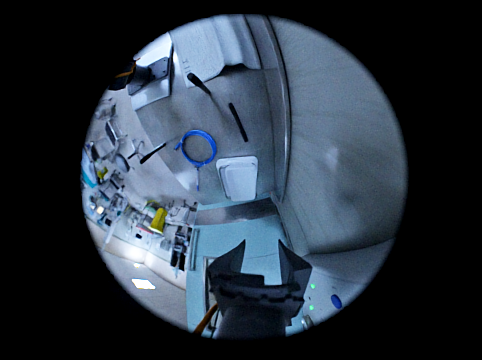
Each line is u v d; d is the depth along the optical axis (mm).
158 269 1363
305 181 180
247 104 197
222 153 298
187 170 325
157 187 1445
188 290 188
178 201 1849
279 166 301
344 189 72
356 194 52
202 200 476
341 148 67
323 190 120
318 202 138
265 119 231
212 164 323
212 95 167
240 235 475
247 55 87
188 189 403
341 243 64
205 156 296
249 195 363
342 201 76
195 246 444
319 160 118
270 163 348
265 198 642
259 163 343
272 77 114
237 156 313
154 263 1529
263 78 143
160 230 1388
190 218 2019
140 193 1522
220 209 658
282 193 351
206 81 133
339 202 82
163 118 171
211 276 51
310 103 86
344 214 70
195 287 215
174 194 1653
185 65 80
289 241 346
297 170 209
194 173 341
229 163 299
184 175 340
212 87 150
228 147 285
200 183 383
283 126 181
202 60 83
